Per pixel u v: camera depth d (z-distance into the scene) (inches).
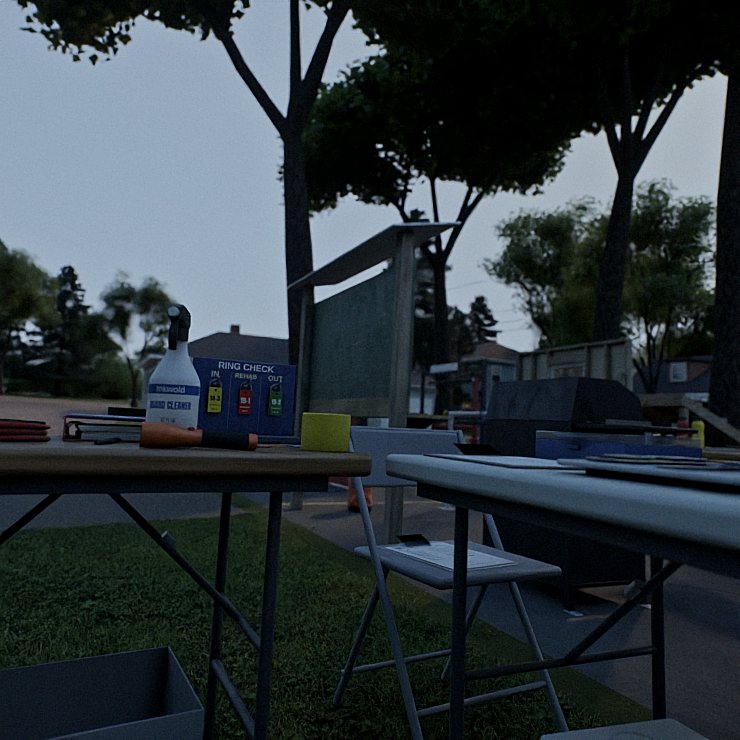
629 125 504.37
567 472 36.62
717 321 527.26
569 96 601.14
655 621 51.28
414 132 761.53
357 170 722.44
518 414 126.15
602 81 544.20
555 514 33.16
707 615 113.30
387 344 168.82
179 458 40.91
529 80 628.30
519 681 78.08
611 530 29.72
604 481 30.87
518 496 33.97
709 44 559.89
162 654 55.73
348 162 714.58
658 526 25.93
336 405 198.69
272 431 63.35
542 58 598.93
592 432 114.48
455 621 43.06
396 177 752.17
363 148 718.11
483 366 319.28
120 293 1965.16
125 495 237.30
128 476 40.76
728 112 565.38
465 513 43.70
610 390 117.13
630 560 116.53
